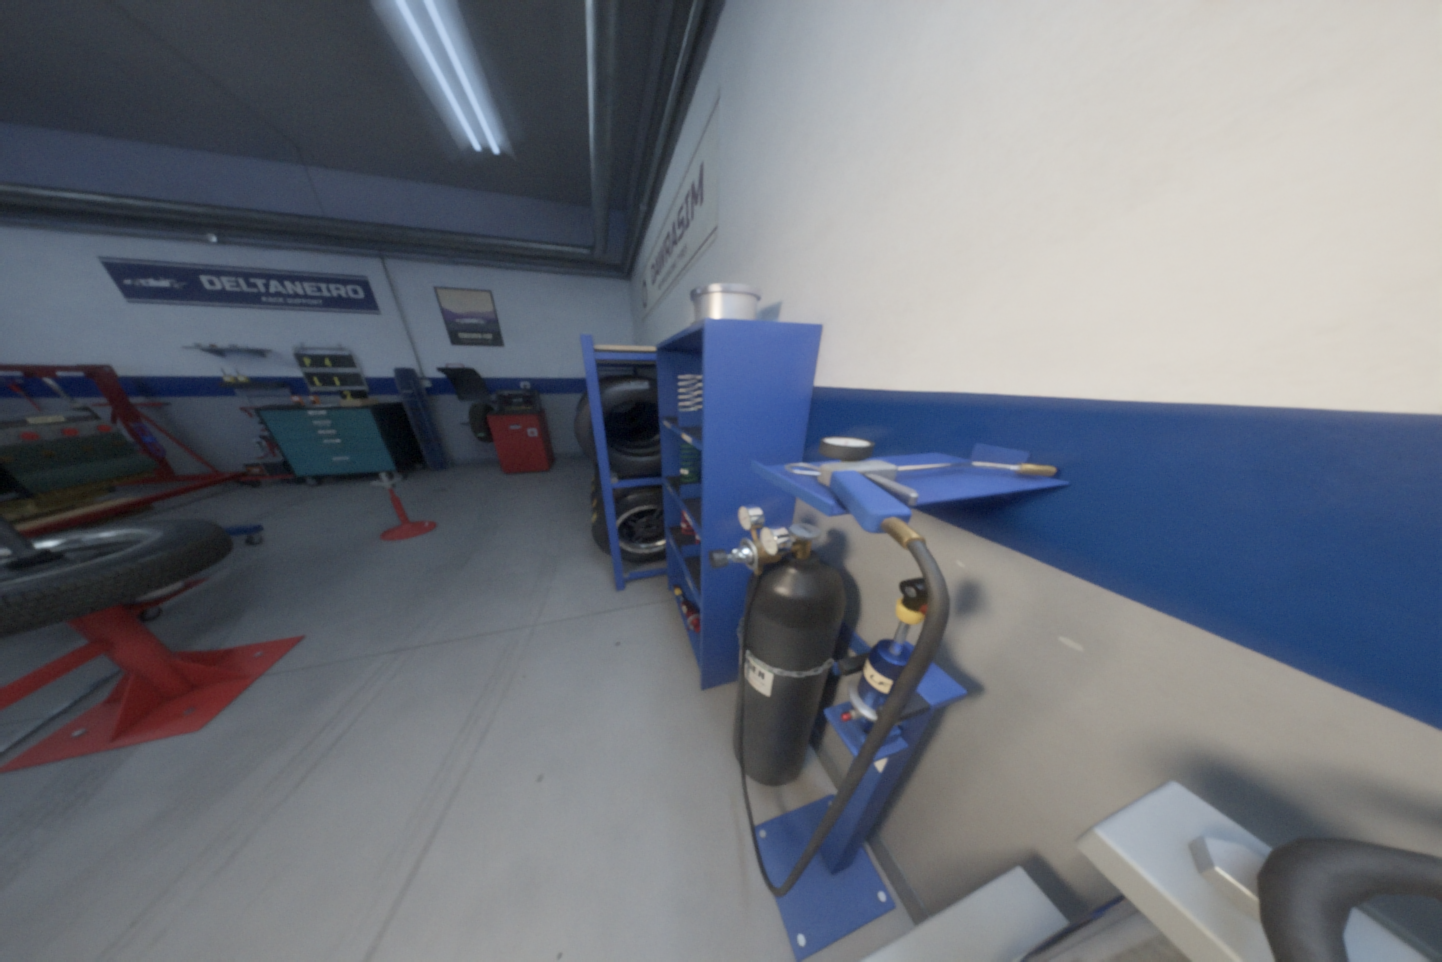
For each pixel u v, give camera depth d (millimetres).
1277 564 244
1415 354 195
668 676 1173
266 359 3064
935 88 428
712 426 715
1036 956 241
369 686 1128
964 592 473
